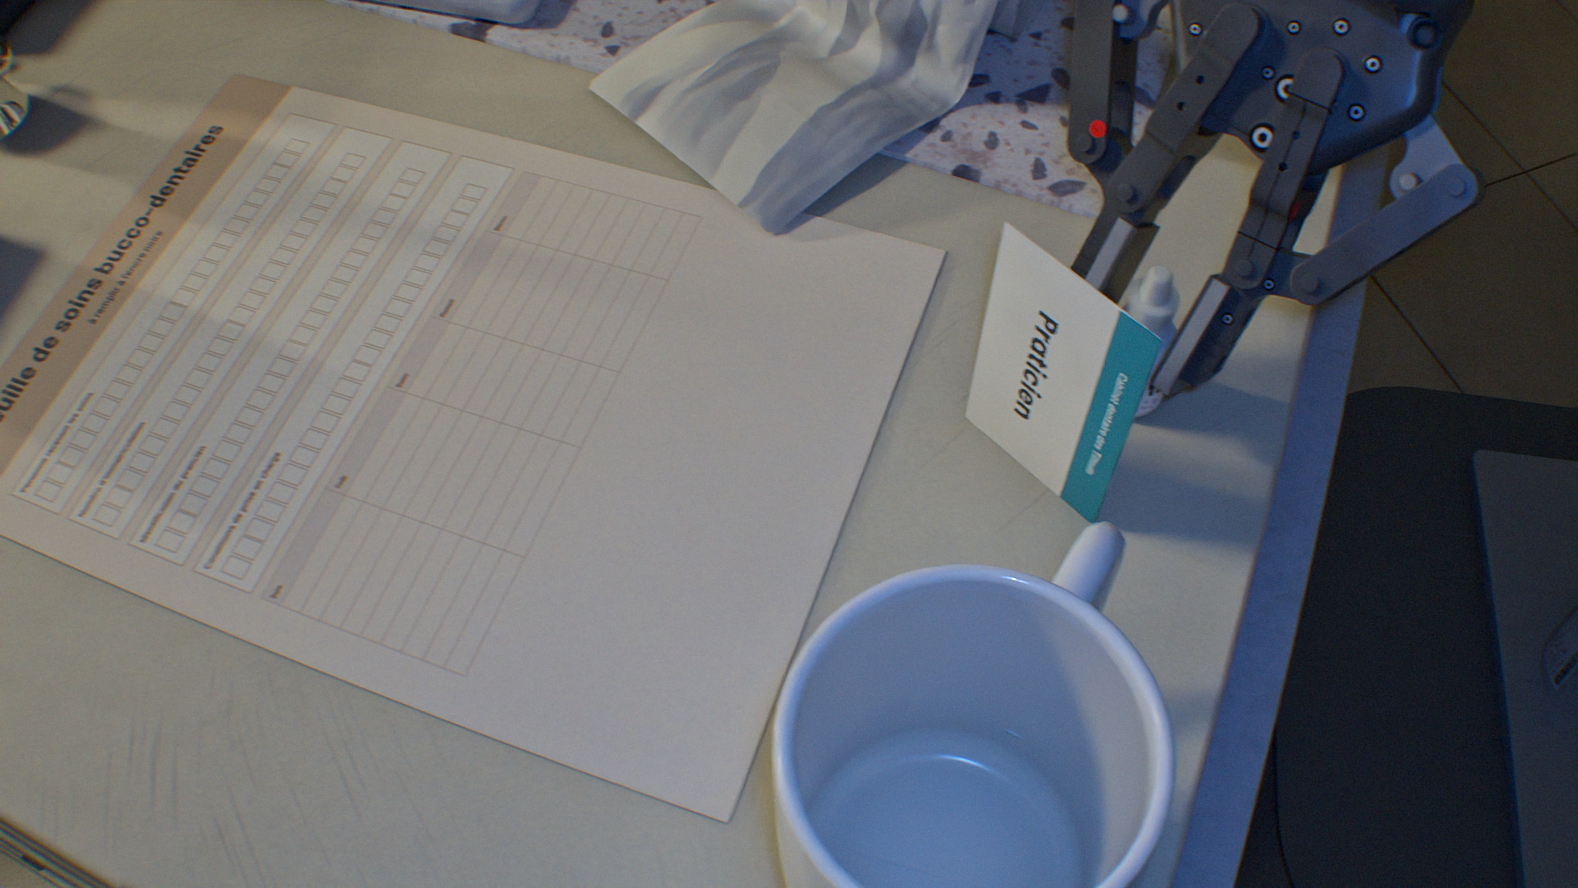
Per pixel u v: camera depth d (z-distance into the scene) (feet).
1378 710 2.782
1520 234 4.921
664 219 1.561
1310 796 2.675
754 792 1.187
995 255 1.544
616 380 1.432
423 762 1.193
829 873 0.840
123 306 1.479
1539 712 2.742
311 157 1.614
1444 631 2.888
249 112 1.660
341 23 1.762
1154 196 1.300
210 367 1.432
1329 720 2.770
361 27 1.757
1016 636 1.016
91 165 1.611
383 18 1.767
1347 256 1.188
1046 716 1.083
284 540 1.314
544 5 1.769
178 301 1.484
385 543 1.316
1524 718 2.734
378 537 1.319
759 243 1.543
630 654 1.257
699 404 1.417
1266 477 1.383
